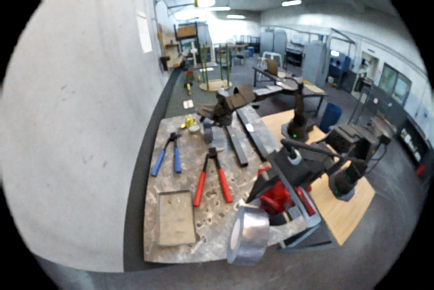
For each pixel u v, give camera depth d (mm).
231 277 659
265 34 5145
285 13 5173
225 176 496
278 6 5208
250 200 232
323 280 374
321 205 404
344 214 330
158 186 472
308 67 3390
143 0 467
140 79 570
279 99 2839
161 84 976
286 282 517
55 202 81
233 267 734
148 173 532
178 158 554
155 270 678
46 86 82
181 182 485
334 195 416
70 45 117
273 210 342
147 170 530
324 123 1795
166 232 333
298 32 5067
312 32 4059
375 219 536
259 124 725
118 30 312
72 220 104
